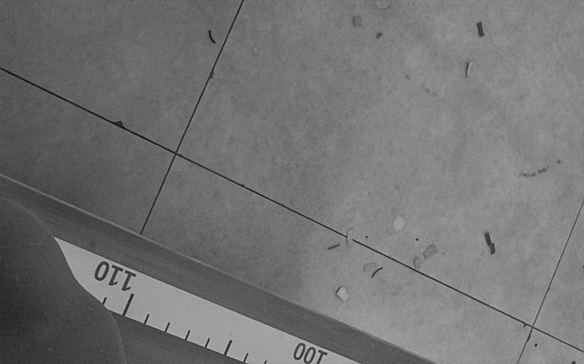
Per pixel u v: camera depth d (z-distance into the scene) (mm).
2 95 1328
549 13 1725
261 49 1489
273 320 555
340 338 577
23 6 1325
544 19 1721
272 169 1523
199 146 1464
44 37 1343
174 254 524
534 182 1758
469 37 1655
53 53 1351
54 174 1373
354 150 1584
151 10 1405
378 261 1632
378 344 589
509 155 1725
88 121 1385
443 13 1626
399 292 1659
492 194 1720
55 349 112
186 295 529
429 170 1654
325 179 1567
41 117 1355
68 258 498
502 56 1691
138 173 1428
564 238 1808
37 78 1346
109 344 115
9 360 111
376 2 1567
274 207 1533
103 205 1411
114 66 1392
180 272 526
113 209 1418
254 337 551
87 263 503
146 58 1411
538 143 1751
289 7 1500
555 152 1771
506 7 1681
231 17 1460
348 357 581
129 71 1402
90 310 118
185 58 1437
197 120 1458
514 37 1697
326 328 572
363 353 585
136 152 1422
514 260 1761
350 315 1621
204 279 533
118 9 1383
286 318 559
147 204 1440
